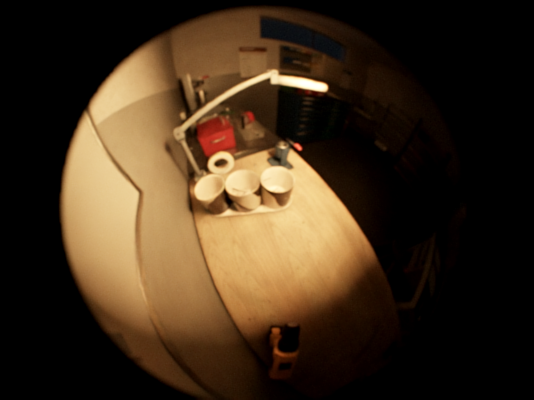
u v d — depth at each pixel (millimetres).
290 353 128
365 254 390
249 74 1116
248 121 905
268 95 1554
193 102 895
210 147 638
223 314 286
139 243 124
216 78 997
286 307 319
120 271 64
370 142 2539
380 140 2278
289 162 621
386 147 2108
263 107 1733
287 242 433
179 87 845
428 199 1261
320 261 394
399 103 964
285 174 457
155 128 289
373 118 1981
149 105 218
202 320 181
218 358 109
